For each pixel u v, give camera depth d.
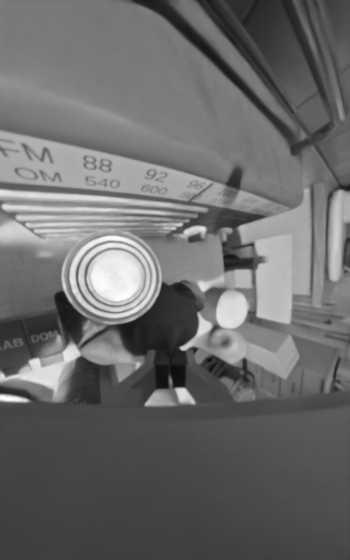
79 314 0.163
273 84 0.090
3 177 0.051
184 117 0.056
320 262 0.437
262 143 0.093
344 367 1.106
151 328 0.106
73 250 0.091
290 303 0.493
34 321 0.130
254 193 0.108
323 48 0.052
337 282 0.659
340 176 0.375
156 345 0.096
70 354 0.173
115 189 0.076
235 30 0.064
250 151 0.085
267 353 1.109
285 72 0.133
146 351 0.100
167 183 0.079
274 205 0.139
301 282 0.511
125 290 0.113
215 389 0.056
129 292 0.114
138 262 0.116
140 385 0.063
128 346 0.109
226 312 0.234
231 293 0.246
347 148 0.260
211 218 0.164
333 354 1.235
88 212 0.093
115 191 0.078
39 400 0.157
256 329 1.422
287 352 1.138
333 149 0.261
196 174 0.075
